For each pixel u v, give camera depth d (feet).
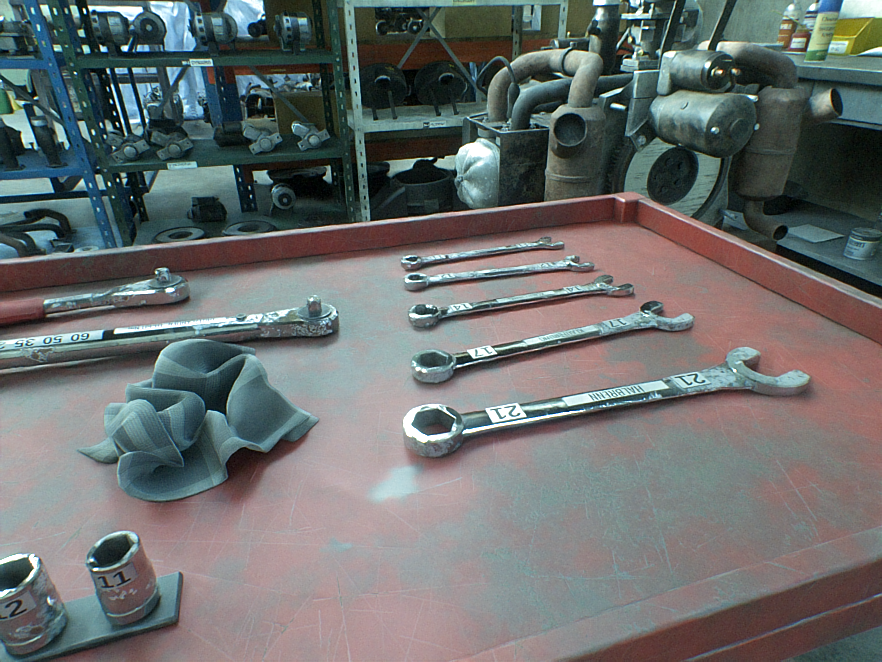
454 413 1.027
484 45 10.646
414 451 0.984
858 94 6.363
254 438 0.977
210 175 14.143
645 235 1.928
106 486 0.935
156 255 1.655
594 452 0.989
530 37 10.853
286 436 1.022
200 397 0.970
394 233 1.845
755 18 10.225
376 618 0.725
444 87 9.308
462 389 1.157
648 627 0.625
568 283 1.599
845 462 0.965
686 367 1.219
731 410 1.089
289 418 1.026
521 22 9.959
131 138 7.862
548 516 0.865
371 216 9.406
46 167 7.594
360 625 0.717
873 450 0.991
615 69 4.104
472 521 0.858
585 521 0.857
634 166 3.367
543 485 0.921
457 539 0.830
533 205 1.966
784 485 0.919
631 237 1.913
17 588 0.645
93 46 8.379
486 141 3.476
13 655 0.684
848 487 0.916
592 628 0.624
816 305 1.420
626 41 11.450
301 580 0.775
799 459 0.971
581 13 11.155
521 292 1.552
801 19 9.433
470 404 1.112
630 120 3.114
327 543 0.827
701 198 3.622
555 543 0.822
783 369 1.209
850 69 6.291
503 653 0.601
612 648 0.611
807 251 7.414
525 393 1.142
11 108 22.345
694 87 2.806
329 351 1.293
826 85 6.681
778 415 1.075
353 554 0.809
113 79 10.010
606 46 3.626
